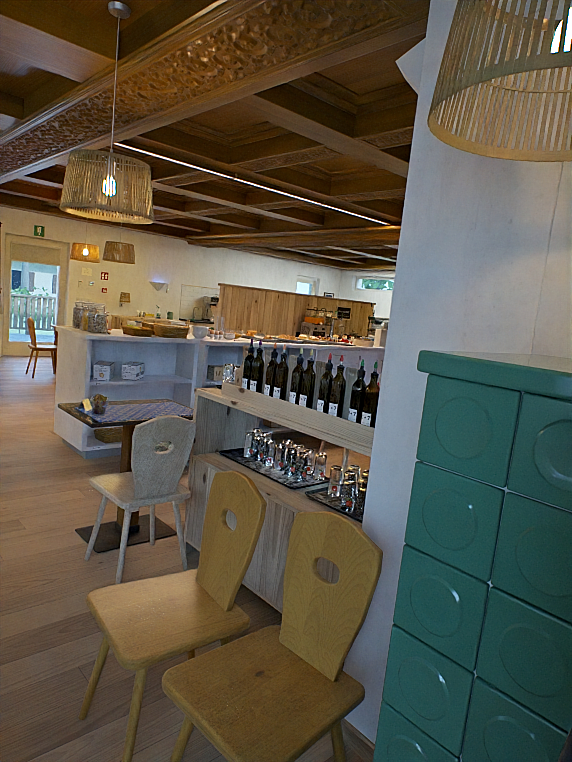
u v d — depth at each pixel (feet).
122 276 34.722
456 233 4.803
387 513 5.424
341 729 4.614
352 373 7.058
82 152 7.634
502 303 4.495
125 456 9.977
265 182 18.501
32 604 7.741
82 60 8.744
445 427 3.027
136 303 35.693
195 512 9.443
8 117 12.336
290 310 29.705
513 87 3.439
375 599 5.556
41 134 13.142
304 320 30.559
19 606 7.661
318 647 4.796
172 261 36.934
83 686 6.270
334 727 4.586
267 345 17.233
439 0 4.894
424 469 3.142
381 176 17.933
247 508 5.521
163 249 36.327
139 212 7.952
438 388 3.064
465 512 2.940
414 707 3.206
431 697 3.125
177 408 10.420
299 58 7.600
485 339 4.613
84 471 13.447
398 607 3.296
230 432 9.946
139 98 9.830
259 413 8.030
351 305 33.028
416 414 5.147
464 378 2.892
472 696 2.937
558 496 2.582
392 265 43.017
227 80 8.652
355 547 4.688
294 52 7.468
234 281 40.709
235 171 17.405
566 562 2.555
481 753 2.900
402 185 17.310
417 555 3.187
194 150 15.751
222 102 10.458
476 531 2.898
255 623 7.855
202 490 9.264
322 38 7.027
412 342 5.169
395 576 5.361
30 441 15.439
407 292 5.203
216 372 16.349
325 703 4.377
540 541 2.644
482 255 4.622
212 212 26.235
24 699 5.984
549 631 2.623
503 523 2.789
